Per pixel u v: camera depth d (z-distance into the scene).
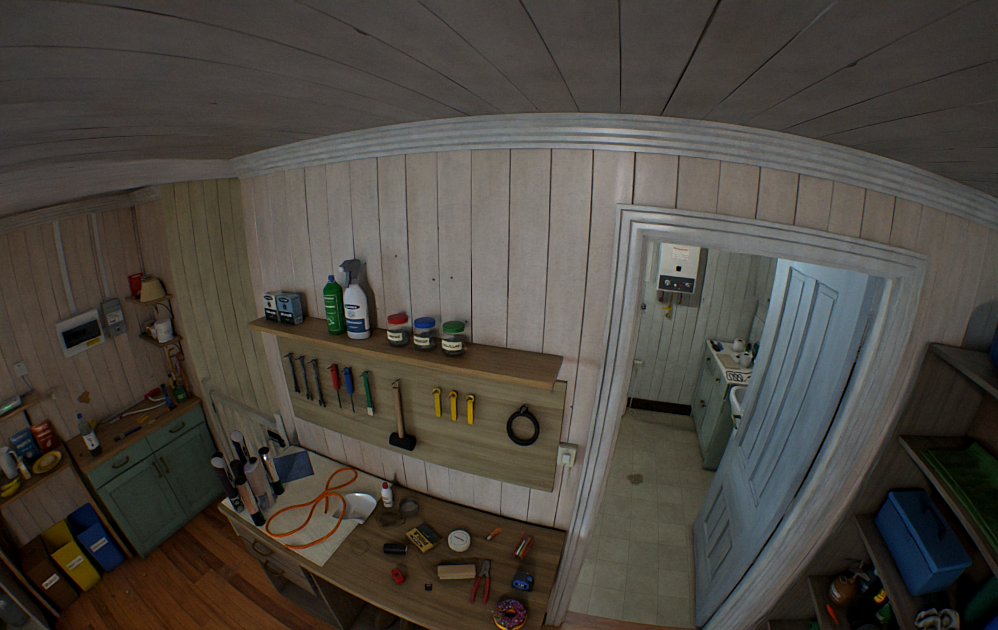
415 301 1.175
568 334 1.035
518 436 1.185
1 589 0.578
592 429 1.080
